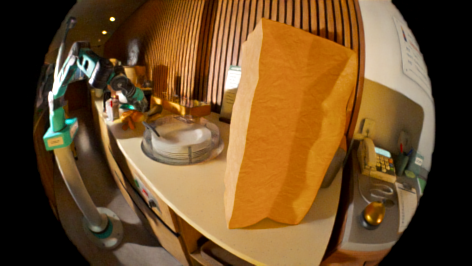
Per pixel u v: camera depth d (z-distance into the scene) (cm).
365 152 46.0
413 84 29.8
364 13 38.4
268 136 22.1
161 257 73.2
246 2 74.7
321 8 52.8
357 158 51.3
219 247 53.1
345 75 19.2
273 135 22.2
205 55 101.8
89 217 57.5
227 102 90.3
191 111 86.5
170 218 43.1
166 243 66.1
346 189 41.9
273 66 19.1
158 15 127.7
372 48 43.7
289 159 25.1
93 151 173.0
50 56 91.5
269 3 67.6
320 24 56.6
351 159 52.6
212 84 103.6
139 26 158.3
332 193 38.5
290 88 20.5
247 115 22.0
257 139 22.0
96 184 118.4
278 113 21.1
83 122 260.1
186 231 47.3
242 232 27.2
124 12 160.0
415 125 32.7
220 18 89.0
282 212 28.3
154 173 41.3
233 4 81.3
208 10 91.2
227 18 84.9
